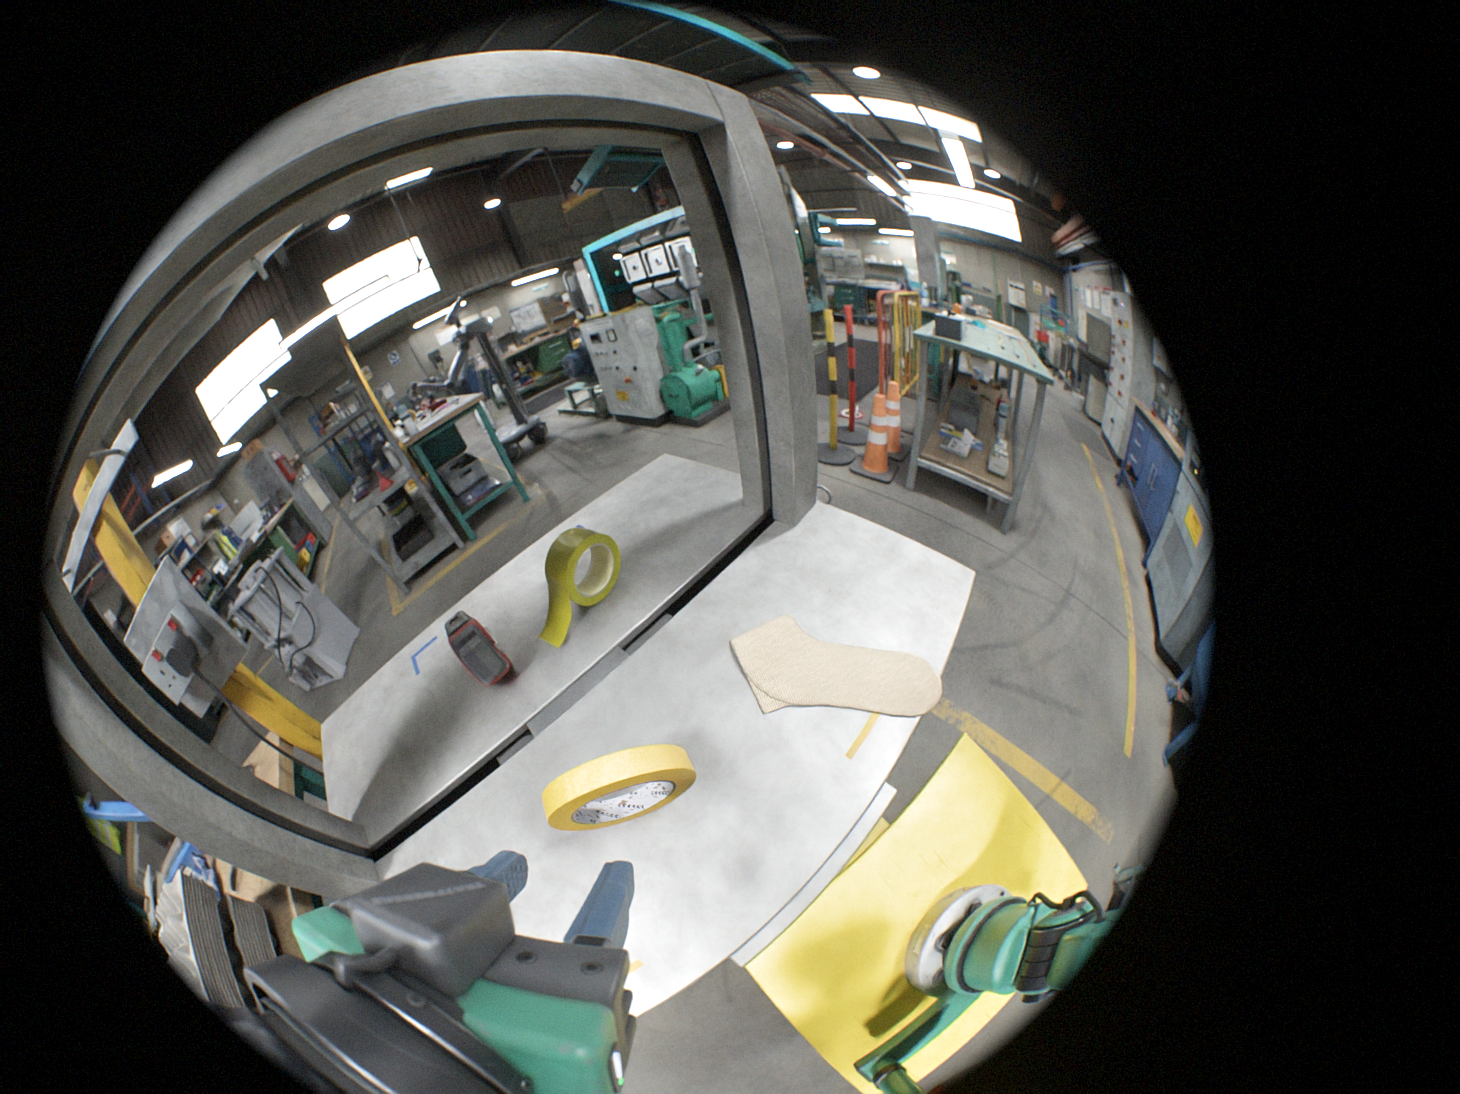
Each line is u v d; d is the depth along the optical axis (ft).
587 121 0.351
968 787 0.874
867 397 7.815
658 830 0.870
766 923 0.605
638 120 0.356
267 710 1.224
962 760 0.960
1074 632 2.217
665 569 1.565
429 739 1.288
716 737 1.014
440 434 9.585
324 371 6.048
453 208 14.053
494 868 0.342
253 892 0.621
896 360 5.247
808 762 0.871
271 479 10.201
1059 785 1.407
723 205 0.699
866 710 0.897
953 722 2.602
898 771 2.577
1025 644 2.614
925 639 0.964
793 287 0.845
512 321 21.839
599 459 8.805
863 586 1.193
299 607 5.432
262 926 0.432
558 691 1.293
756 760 0.928
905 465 5.467
